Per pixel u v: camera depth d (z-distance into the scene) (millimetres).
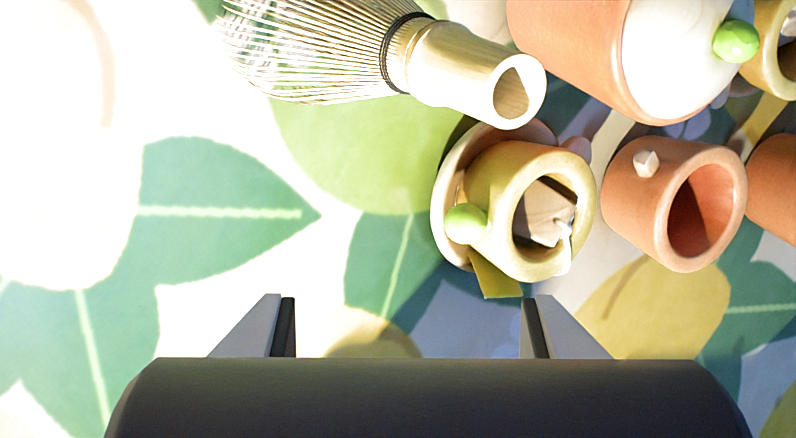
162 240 437
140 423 72
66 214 413
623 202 546
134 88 414
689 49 442
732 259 638
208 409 73
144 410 73
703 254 555
